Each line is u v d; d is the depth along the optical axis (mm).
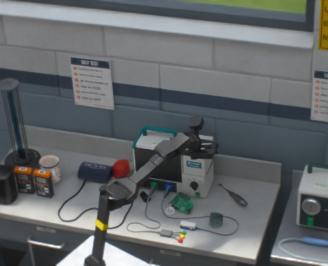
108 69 3551
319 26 3155
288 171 3574
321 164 3309
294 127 3441
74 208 3524
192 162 3442
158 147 3030
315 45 3208
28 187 3589
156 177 3542
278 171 3553
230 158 3590
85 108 3713
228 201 3516
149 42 3425
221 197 3539
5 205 3558
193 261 3366
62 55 3590
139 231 3386
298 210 3321
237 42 3304
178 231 3383
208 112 3528
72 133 3781
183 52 3403
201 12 3392
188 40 3365
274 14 3340
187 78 3465
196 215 3455
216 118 3536
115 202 2896
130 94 3597
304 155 3504
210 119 3545
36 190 3586
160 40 3404
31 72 3690
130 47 3465
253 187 3581
